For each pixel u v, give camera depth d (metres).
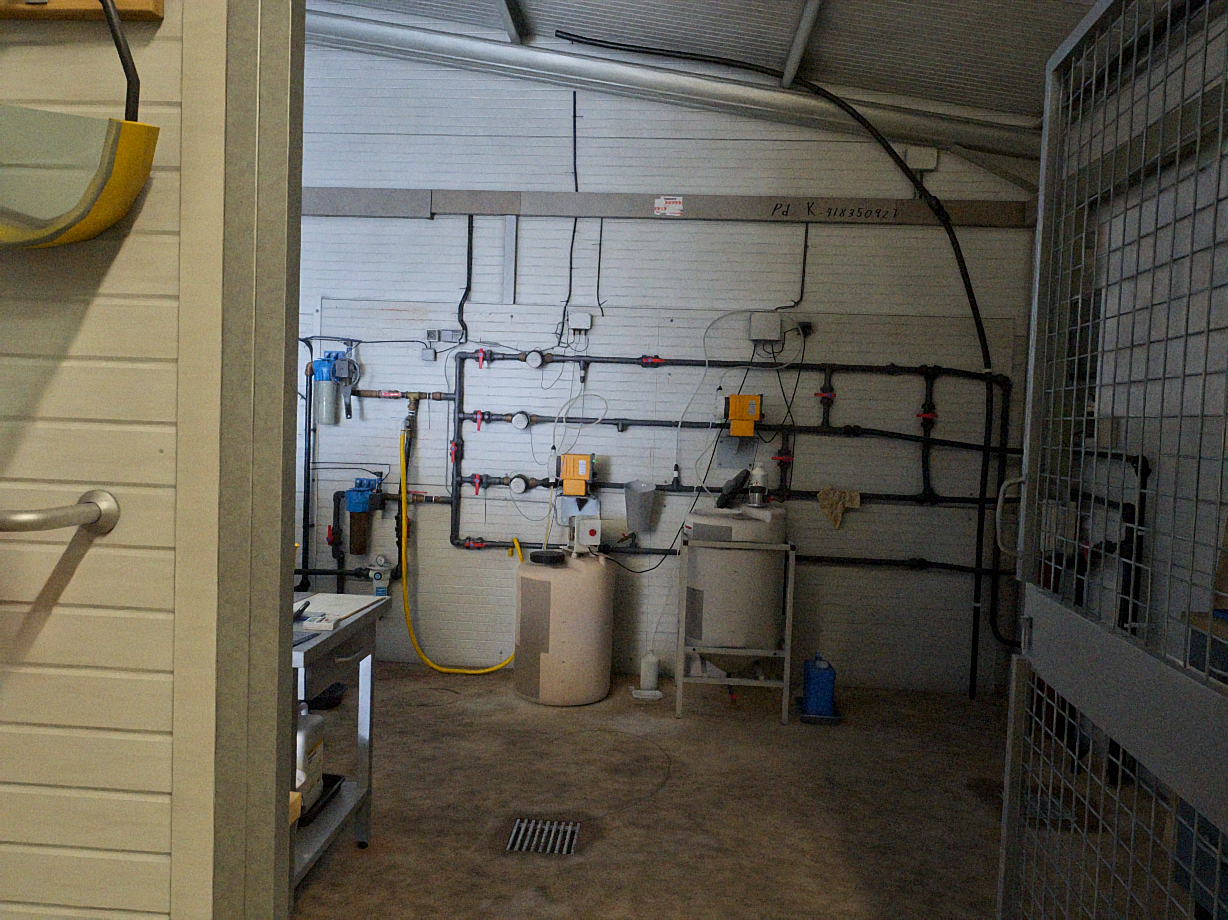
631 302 4.735
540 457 4.724
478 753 3.576
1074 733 3.958
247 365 0.679
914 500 4.544
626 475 4.698
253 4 0.667
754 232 4.676
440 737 3.737
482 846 2.804
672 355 4.655
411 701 4.191
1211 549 3.084
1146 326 1.186
